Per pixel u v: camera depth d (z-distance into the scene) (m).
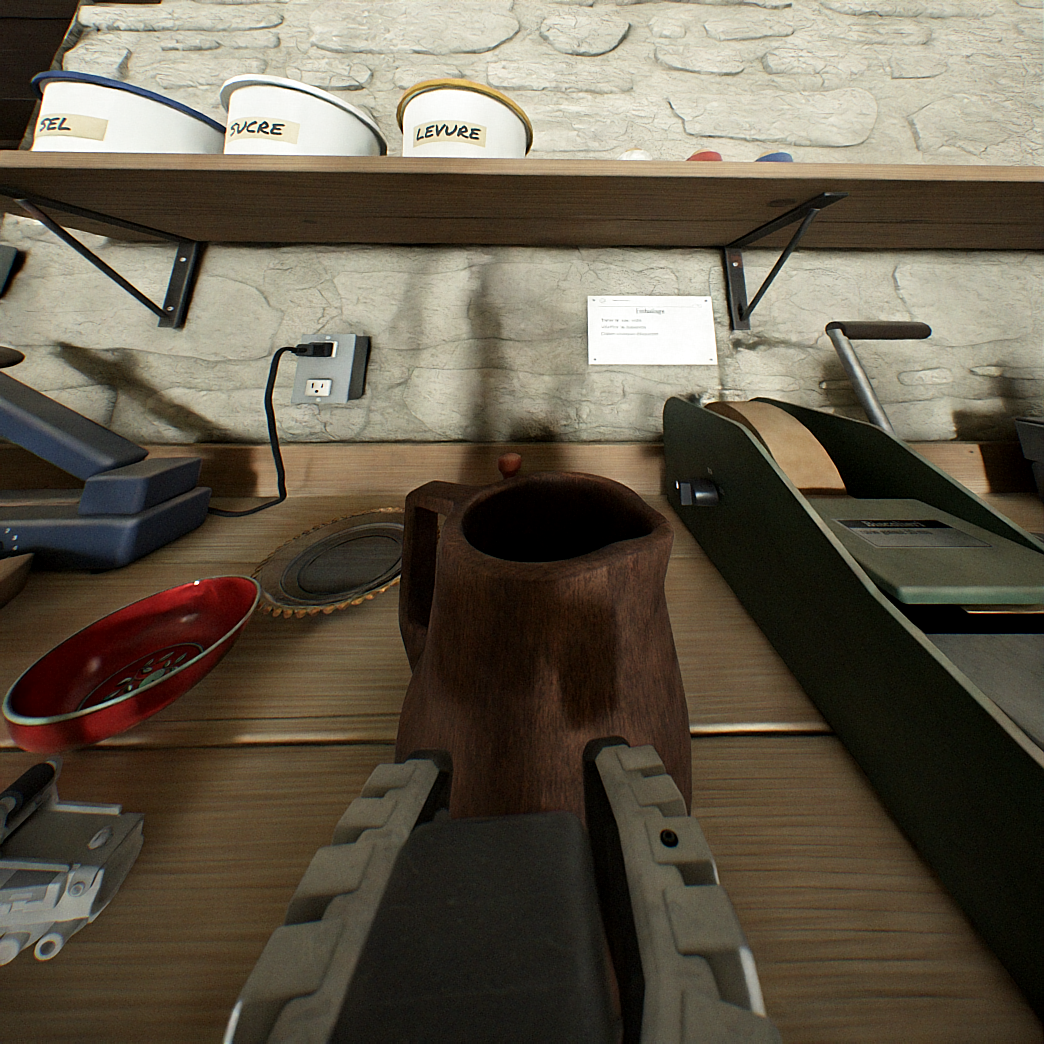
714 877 0.059
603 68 0.641
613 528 0.188
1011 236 0.502
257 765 0.166
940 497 0.222
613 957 0.060
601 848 0.069
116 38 0.642
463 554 0.134
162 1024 0.103
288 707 0.192
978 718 0.116
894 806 0.145
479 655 0.116
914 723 0.137
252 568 0.309
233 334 0.521
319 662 0.219
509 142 0.407
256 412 0.496
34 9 0.677
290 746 0.174
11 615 0.255
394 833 0.067
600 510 0.197
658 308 0.534
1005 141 0.628
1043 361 0.546
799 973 0.112
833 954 0.115
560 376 0.517
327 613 0.246
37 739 0.157
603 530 0.194
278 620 0.252
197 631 0.232
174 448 0.459
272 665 0.217
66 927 0.116
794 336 0.538
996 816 0.112
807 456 0.276
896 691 0.144
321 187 0.350
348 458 0.461
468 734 0.110
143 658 0.214
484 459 0.465
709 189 0.351
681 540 0.356
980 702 0.116
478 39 0.651
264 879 0.131
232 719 0.186
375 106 0.625
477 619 0.120
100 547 0.301
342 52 0.647
